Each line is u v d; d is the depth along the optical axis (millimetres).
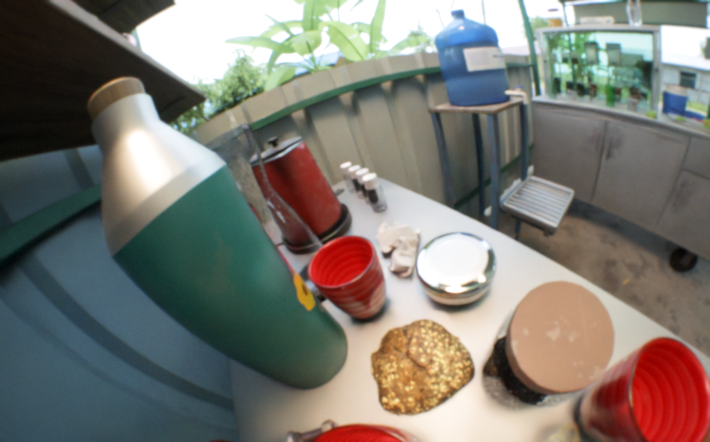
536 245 1061
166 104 252
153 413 86
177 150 89
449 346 169
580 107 654
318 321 188
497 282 239
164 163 79
